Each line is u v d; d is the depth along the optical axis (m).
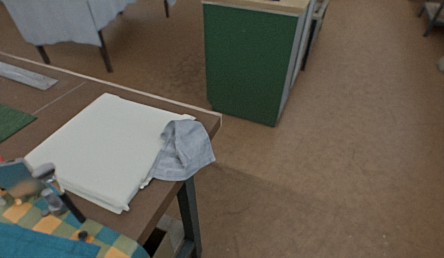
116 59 2.819
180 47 3.016
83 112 0.730
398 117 2.087
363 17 3.656
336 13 3.776
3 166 0.469
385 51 2.910
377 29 3.351
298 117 2.095
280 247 1.347
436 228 1.415
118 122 0.698
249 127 2.013
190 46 3.032
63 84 0.853
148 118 0.706
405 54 2.856
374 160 1.765
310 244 1.357
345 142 1.889
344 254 1.319
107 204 0.528
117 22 3.584
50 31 2.384
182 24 3.515
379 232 1.401
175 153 0.622
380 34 3.239
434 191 1.584
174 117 0.706
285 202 1.537
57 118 0.728
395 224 1.433
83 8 2.130
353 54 2.863
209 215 1.480
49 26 2.353
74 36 2.329
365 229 1.414
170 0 3.558
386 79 2.493
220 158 1.787
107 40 3.168
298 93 2.335
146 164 0.592
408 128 1.993
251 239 1.379
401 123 2.035
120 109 0.735
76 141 0.647
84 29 2.283
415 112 2.131
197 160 0.634
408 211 1.489
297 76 2.542
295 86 2.417
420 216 1.466
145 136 0.658
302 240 1.373
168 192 0.550
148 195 0.545
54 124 0.710
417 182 1.633
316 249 1.338
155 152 0.618
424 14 3.727
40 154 0.617
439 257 1.306
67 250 0.460
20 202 0.533
